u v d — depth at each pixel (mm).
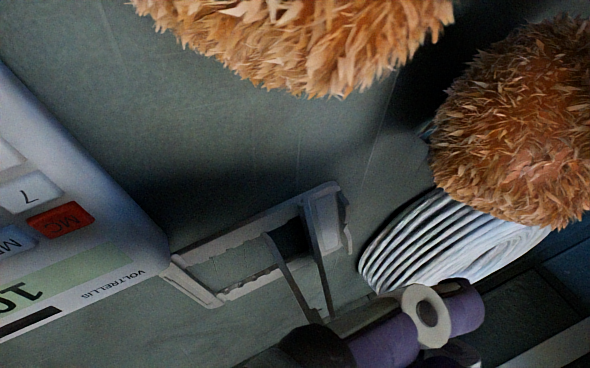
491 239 229
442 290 95
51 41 90
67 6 85
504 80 102
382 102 162
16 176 98
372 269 280
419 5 53
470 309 93
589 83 96
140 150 127
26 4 82
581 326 341
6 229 107
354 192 217
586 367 325
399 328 80
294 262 248
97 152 120
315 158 174
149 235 142
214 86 119
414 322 83
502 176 103
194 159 141
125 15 92
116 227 127
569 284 369
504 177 105
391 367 77
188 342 295
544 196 105
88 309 192
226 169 153
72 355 225
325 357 68
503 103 103
